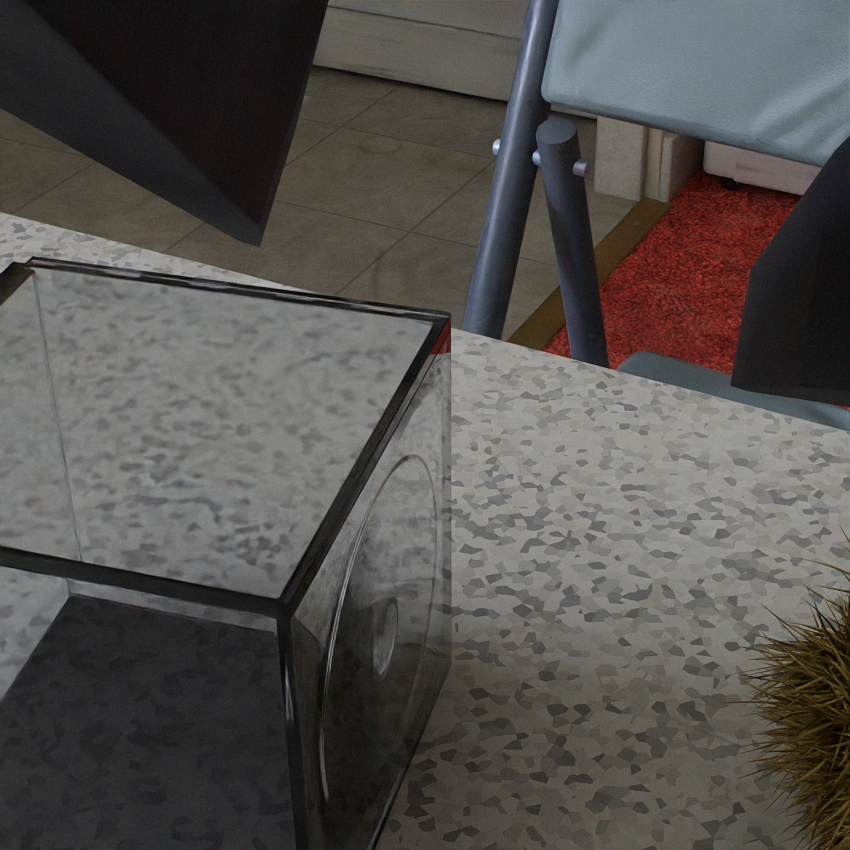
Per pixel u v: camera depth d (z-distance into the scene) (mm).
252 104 90
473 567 327
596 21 776
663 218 2092
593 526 338
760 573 325
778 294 115
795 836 266
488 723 290
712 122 754
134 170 89
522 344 1823
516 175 823
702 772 279
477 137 2307
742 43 742
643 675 300
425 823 270
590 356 916
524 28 813
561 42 786
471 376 388
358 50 2456
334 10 2440
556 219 840
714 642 307
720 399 379
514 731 288
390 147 2280
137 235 2060
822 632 242
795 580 323
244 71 86
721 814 271
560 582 323
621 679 299
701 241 2038
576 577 324
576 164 812
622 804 273
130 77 64
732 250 2017
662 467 356
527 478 353
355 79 2496
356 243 2035
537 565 328
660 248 2022
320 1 104
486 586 322
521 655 305
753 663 302
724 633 310
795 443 363
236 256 2009
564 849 265
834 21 719
